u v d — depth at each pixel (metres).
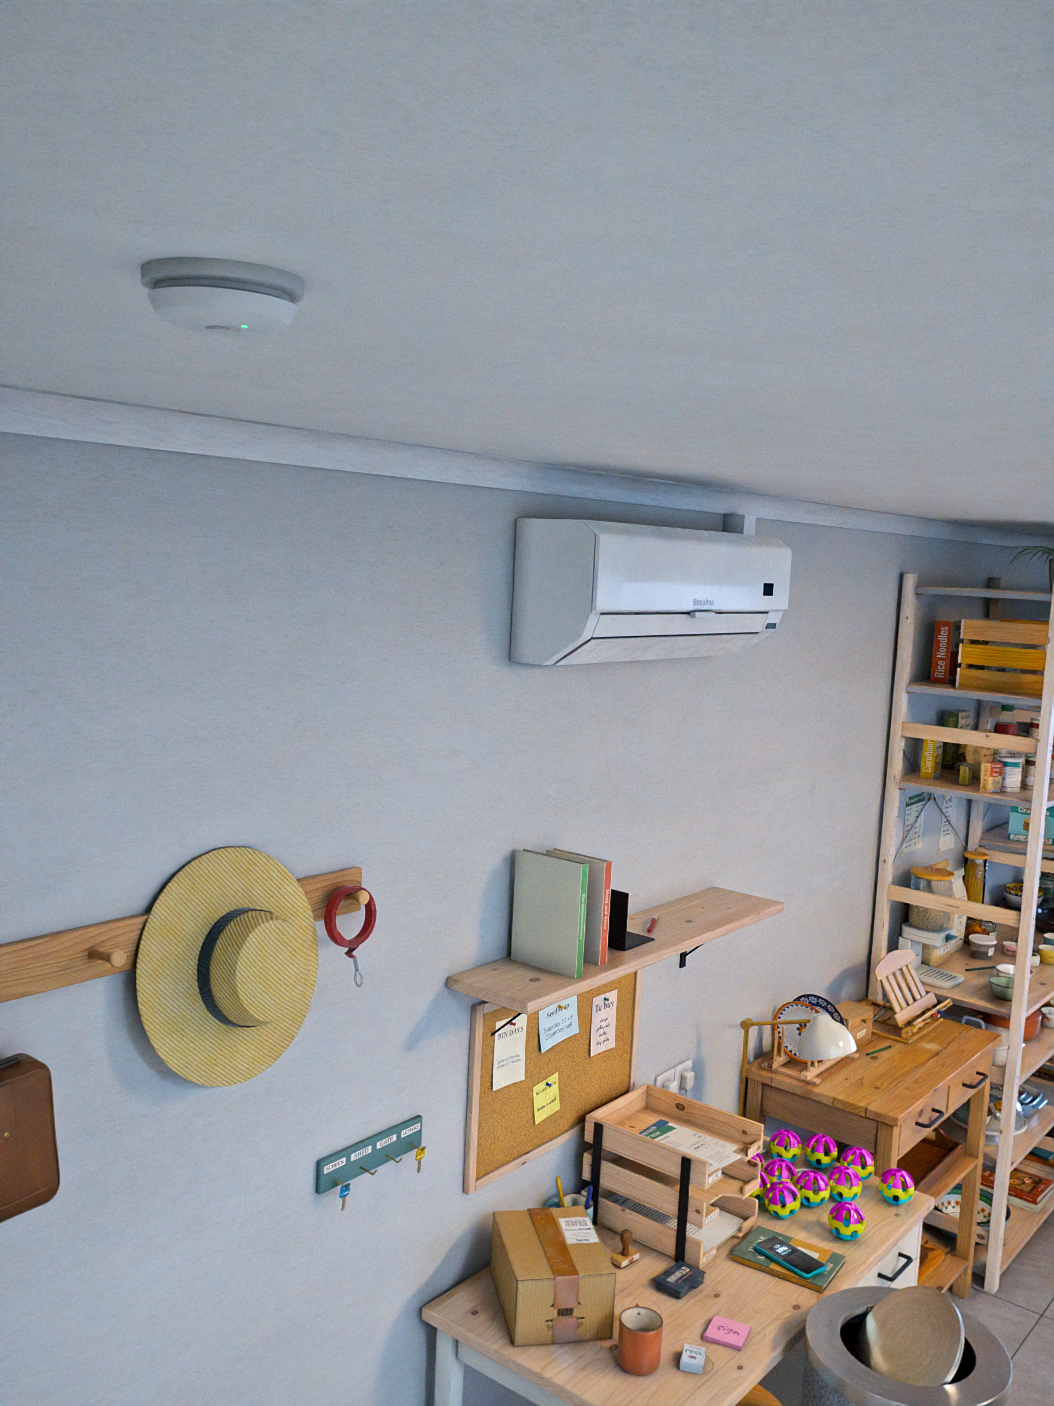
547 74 0.486
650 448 2.060
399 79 0.499
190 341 1.186
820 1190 2.998
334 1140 2.322
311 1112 2.268
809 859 3.779
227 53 0.481
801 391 1.316
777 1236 2.858
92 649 1.818
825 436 1.743
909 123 0.520
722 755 3.295
